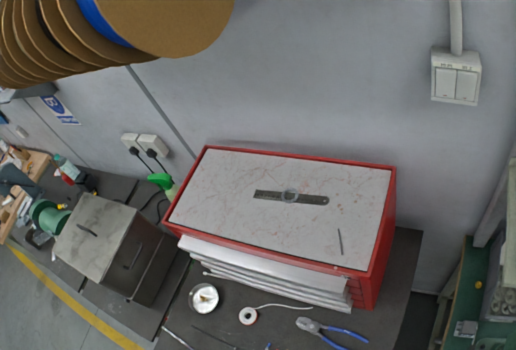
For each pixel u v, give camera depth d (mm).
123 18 277
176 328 981
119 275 914
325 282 641
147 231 1006
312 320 869
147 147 1148
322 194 725
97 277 860
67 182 1612
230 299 989
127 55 365
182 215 822
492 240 812
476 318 704
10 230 1729
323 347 811
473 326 663
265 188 786
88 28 306
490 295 661
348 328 821
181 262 1128
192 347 921
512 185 492
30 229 1442
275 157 832
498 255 689
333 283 634
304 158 796
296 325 875
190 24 361
